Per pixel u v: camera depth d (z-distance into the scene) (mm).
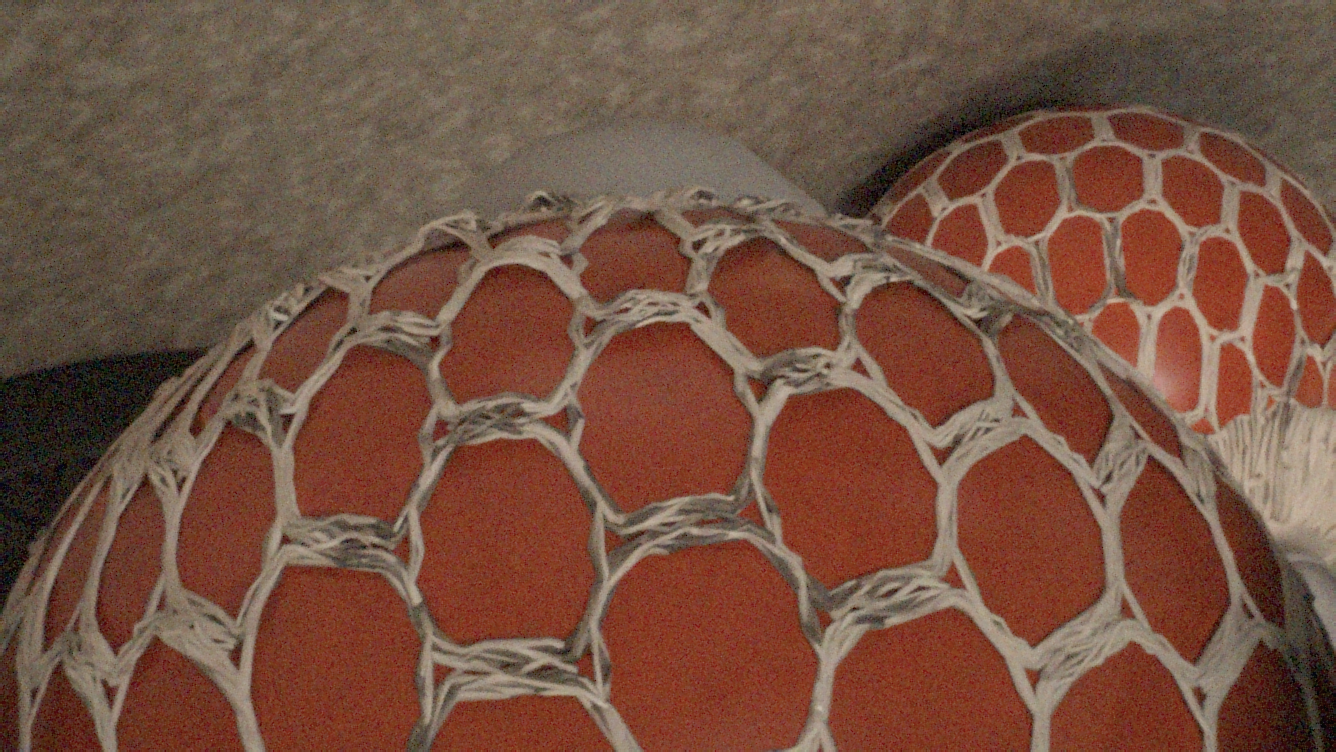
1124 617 147
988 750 143
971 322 156
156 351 376
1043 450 151
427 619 143
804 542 144
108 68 337
